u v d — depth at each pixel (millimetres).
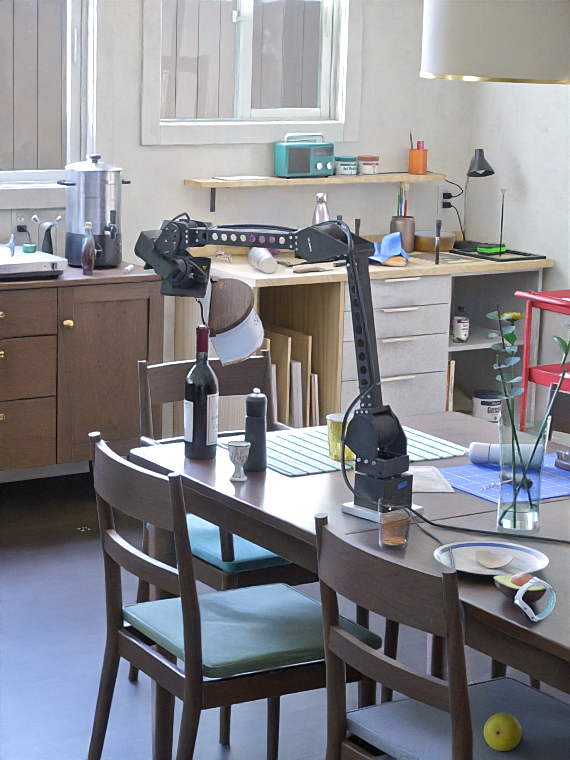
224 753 4361
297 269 6669
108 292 6336
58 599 5450
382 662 3156
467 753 3047
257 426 3976
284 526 3627
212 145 6990
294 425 6793
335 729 3370
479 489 3891
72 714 4573
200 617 3615
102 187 6420
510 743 3201
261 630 3820
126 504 3667
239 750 4381
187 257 3983
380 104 7383
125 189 6820
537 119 7298
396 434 3681
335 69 7288
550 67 3365
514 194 7454
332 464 4065
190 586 3583
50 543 6012
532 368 6540
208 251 7050
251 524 3845
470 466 4087
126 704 4648
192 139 6919
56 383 6299
